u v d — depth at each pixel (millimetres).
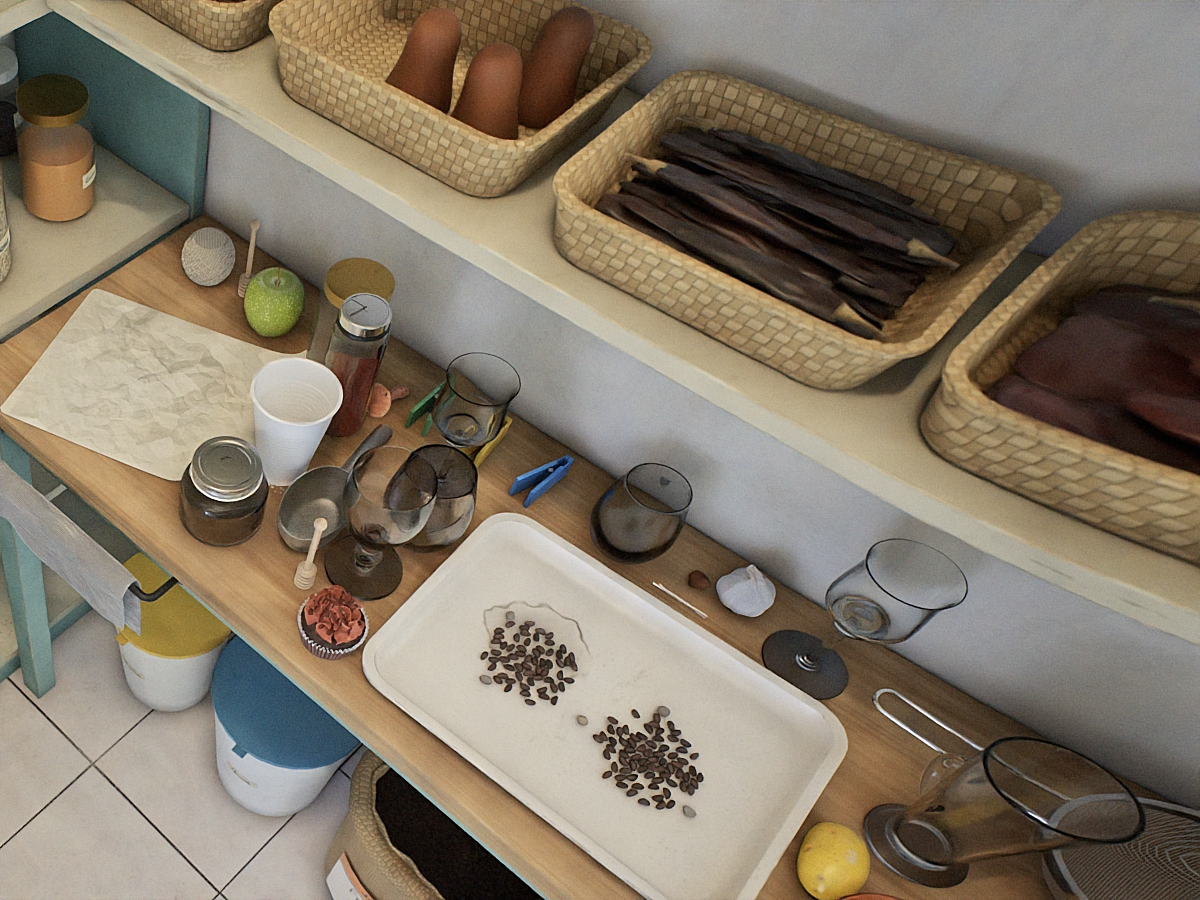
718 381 721
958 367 652
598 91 807
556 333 1119
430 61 825
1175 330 697
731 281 696
